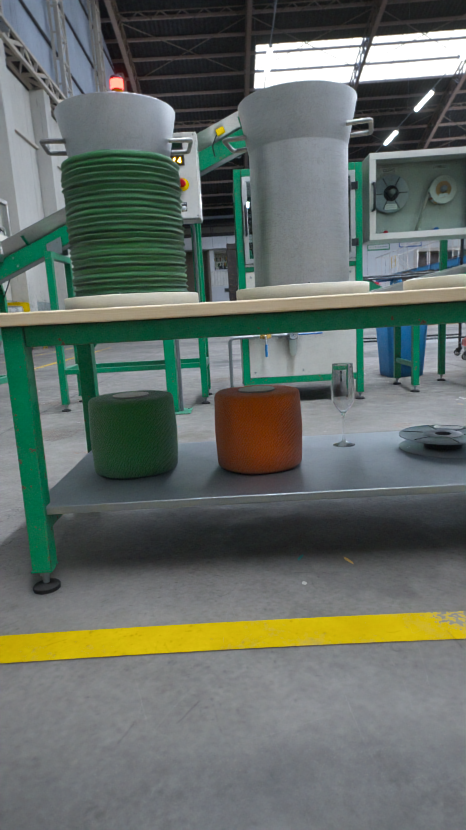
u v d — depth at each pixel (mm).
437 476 1159
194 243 3199
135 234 1164
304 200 1166
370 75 26033
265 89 1132
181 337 1043
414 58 25138
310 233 1178
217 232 36848
